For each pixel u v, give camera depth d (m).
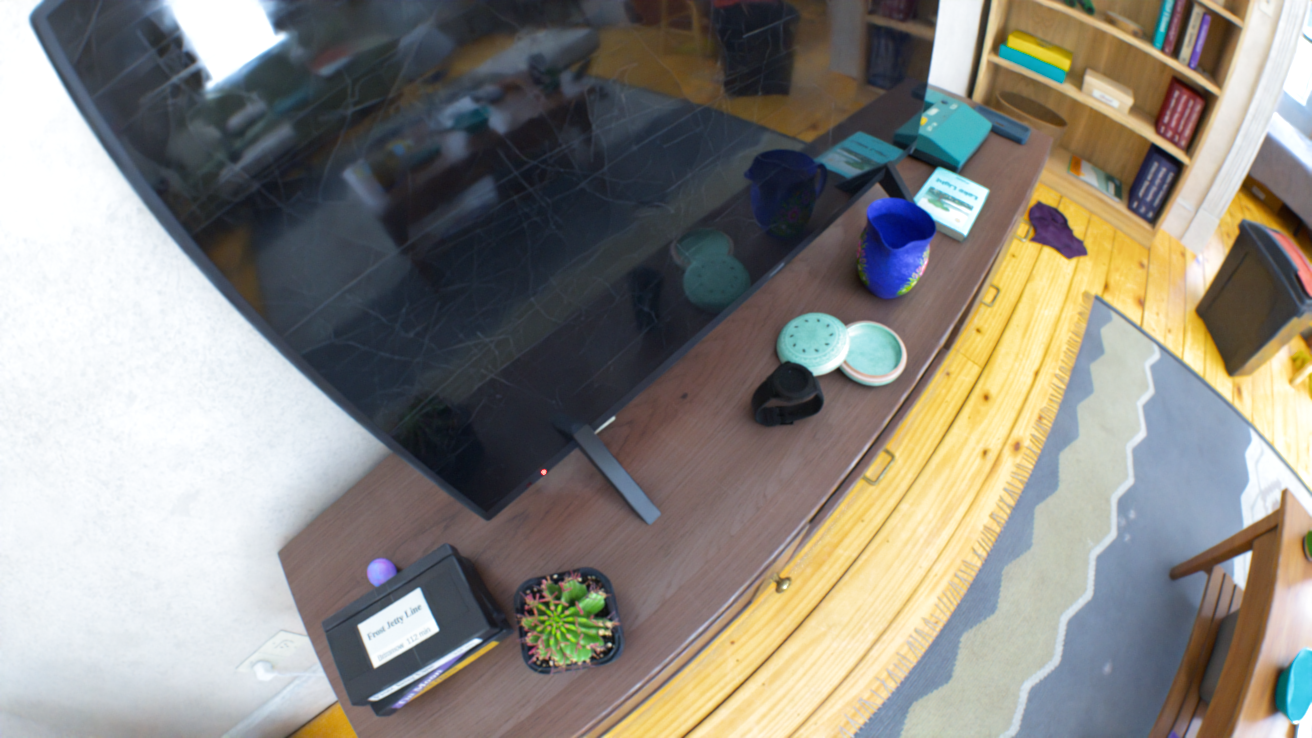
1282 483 0.560
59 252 0.209
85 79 0.083
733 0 0.292
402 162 0.218
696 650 0.691
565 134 0.277
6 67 0.095
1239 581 0.510
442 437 0.349
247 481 0.476
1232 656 0.279
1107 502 0.810
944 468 0.990
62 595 0.279
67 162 0.185
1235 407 0.779
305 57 0.153
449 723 0.389
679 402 0.583
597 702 0.393
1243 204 1.268
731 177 0.416
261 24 0.130
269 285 0.199
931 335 0.576
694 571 0.461
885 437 0.828
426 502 0.552
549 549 0.498
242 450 0.454
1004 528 0.867
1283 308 0.560
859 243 0.594
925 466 1.004
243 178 0.163
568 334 0.386
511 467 0.433
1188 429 0.820
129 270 0.275
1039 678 0.642
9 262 0.166
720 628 0.728
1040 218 1.379
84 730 0.306
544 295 0.344
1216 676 0.331
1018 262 1.308
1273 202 1.148
